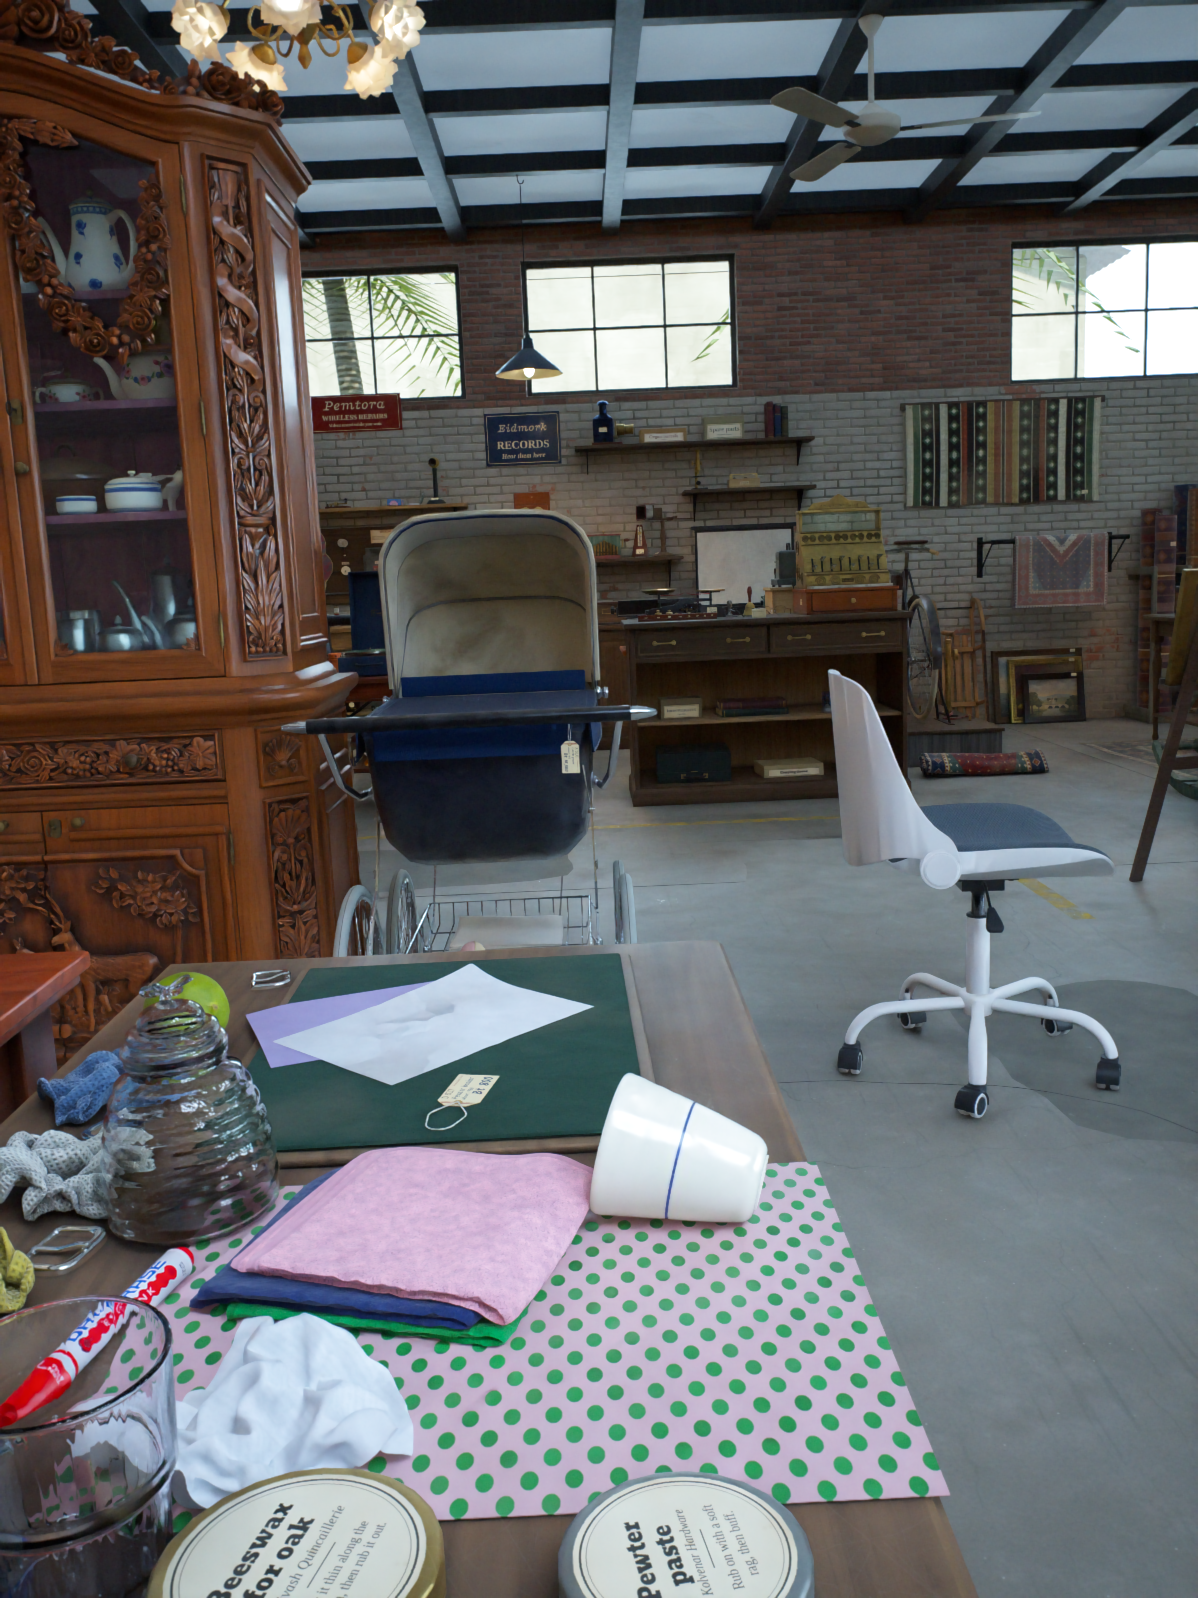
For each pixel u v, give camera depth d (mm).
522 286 8661
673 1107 726
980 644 8760
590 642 2923
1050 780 6623
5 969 1234
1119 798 6051
